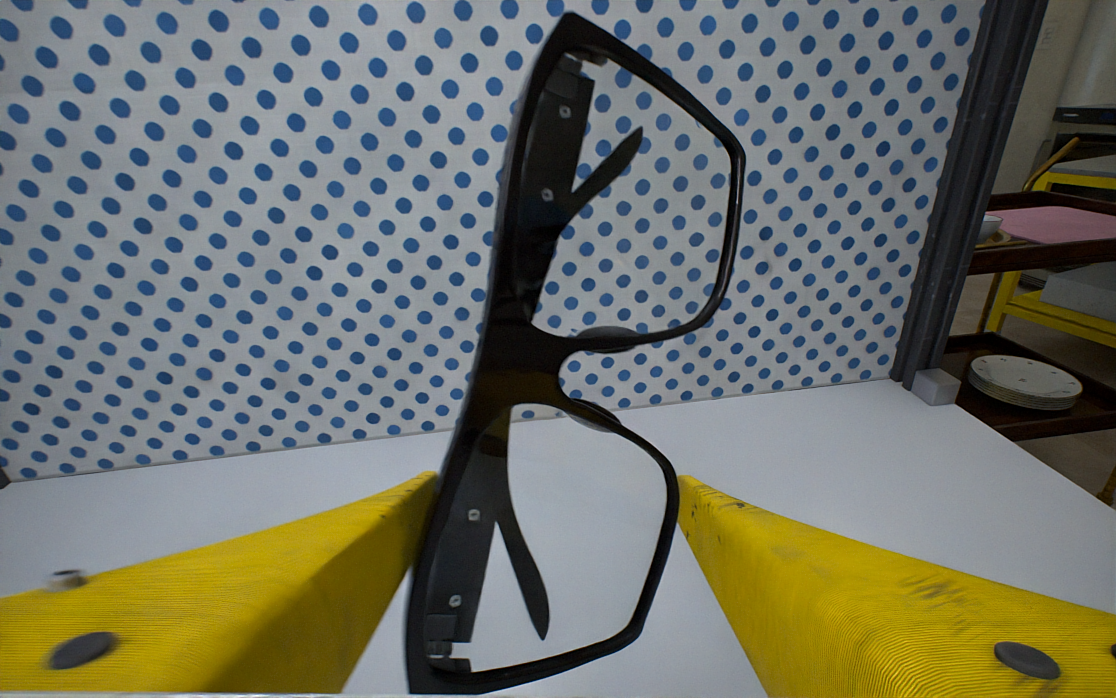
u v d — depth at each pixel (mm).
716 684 289
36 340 435
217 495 455
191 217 410
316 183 411
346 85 385
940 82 440
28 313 425
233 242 422
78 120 373
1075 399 1134
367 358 481
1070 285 1804
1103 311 1734
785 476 438
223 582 58
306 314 455
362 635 78
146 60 363
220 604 53
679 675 295
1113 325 1696
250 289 440
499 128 411
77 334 437
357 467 480
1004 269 910
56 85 362
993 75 416
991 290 1426
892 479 428
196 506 444
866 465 445
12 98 362
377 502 95
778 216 473
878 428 491
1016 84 419
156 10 352
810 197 469
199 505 445
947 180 469
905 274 517
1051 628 51
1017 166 2902
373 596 83
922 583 62
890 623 52
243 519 427
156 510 442
